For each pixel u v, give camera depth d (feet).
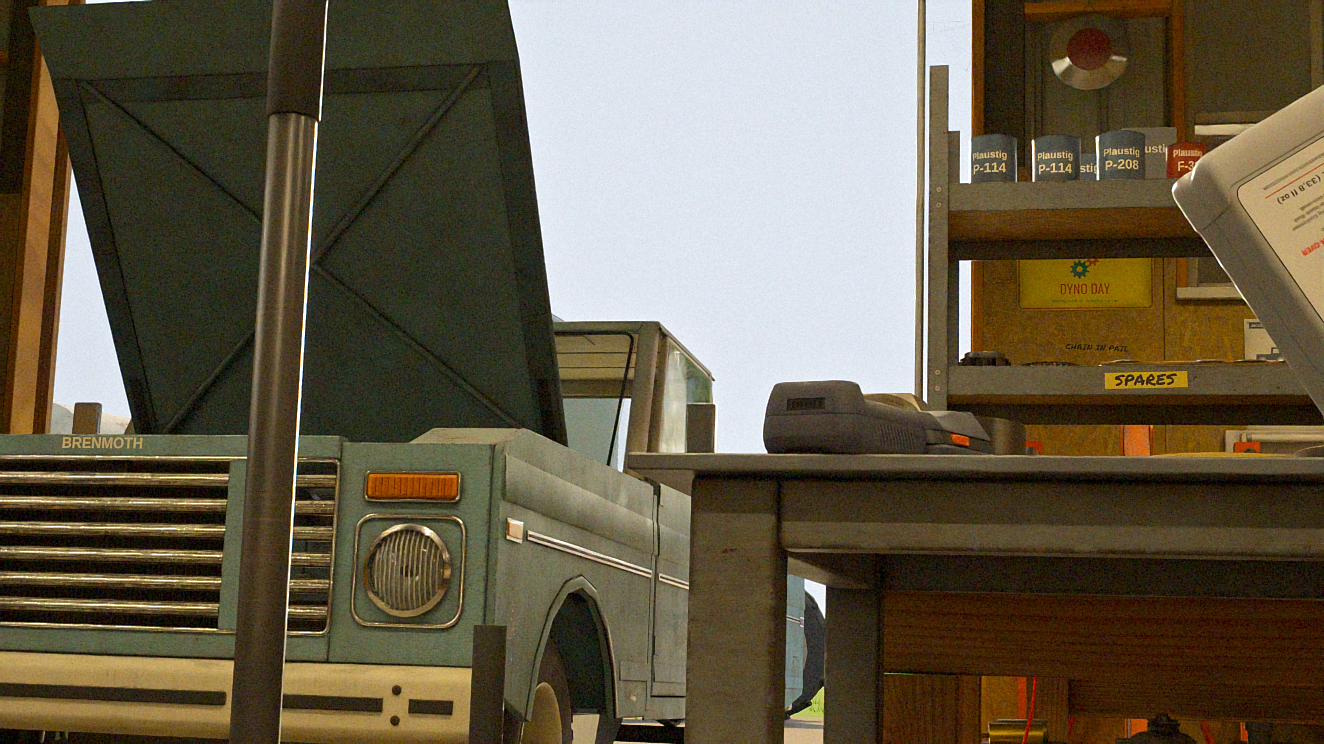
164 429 19.148
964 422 3.728
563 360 22.038
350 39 16.838
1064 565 5.241
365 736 12.894
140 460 13.905
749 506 3.321
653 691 18.421
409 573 13.245
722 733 3.268
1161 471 3.080
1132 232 12.504
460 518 13.291
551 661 15.623
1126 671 5.527
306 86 3.803
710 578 3.316
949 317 12.880
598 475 16.209
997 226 12.454
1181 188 3.430
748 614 3.291
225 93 17.346
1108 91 20.998
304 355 18.469
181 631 13.564
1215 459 3.064
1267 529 3.139
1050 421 12.606
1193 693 12.331
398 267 17.823
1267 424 12.294
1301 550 3.121
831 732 5.293
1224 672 5.466
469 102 16.928
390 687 12.886
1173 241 12.616
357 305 18.097
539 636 14.323
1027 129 21.105
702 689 3.288
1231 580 5.137
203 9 16.918
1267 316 3.388
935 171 11.536
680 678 19.715
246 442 13.733
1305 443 19.373
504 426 18.373
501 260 17.572
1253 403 12.269
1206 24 21.250
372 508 13.449
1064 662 5.569
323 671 13.055
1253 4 21.169
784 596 3.400
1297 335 3.323
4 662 13.576
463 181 17.289
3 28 24.260
